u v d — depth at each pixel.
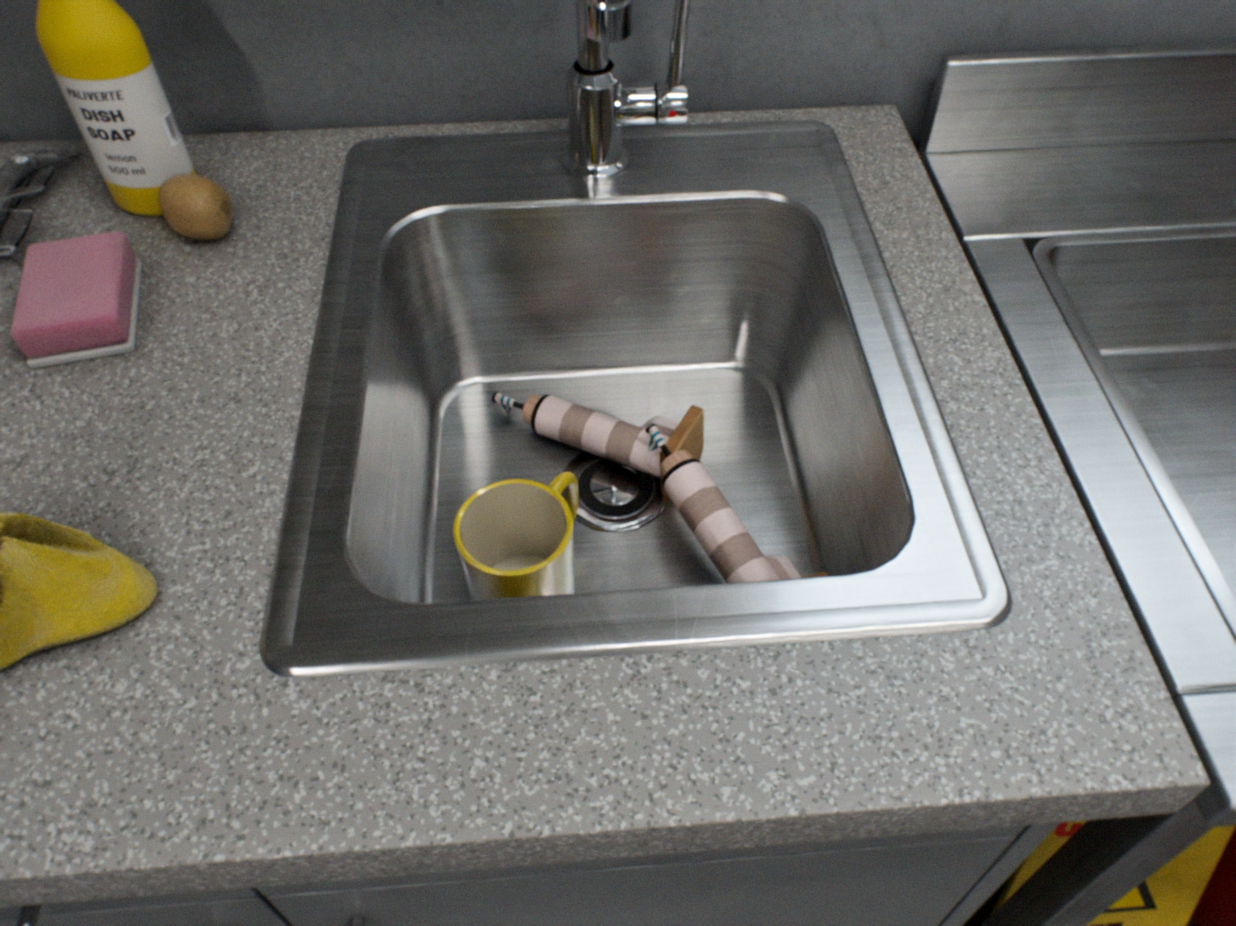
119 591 0.516
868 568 0.644
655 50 0.813
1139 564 0.596
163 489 0.582
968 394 0.631
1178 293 0.843
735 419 0.846
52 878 0.446
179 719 0.490
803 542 0.764
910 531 0.562
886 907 0.744
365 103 0.829
